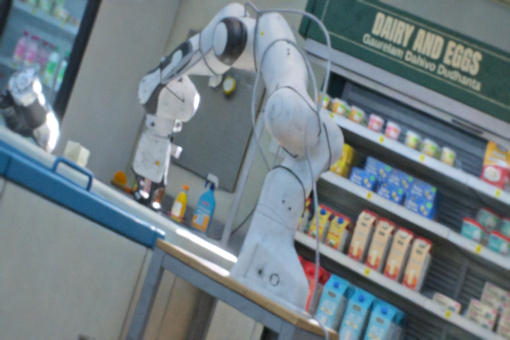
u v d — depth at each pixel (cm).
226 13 298.8
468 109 482.0
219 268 285.7
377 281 501.7
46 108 345.1
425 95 492.2
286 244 265.6
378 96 568.0
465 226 495.1
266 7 626.1
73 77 579.7
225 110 622.7
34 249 227.8
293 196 266.0
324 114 271.2
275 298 259.9
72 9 673.7
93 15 581.1
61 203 232.3
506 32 559.7
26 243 225.1
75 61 578.7
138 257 262.0
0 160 212.1
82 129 597.2
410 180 517.6
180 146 631.7
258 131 512.8
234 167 613.4
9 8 613.8
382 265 508.2
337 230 517.1
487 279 523.4
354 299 503.6
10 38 692.3
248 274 263.7
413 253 498.5
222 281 248.9
